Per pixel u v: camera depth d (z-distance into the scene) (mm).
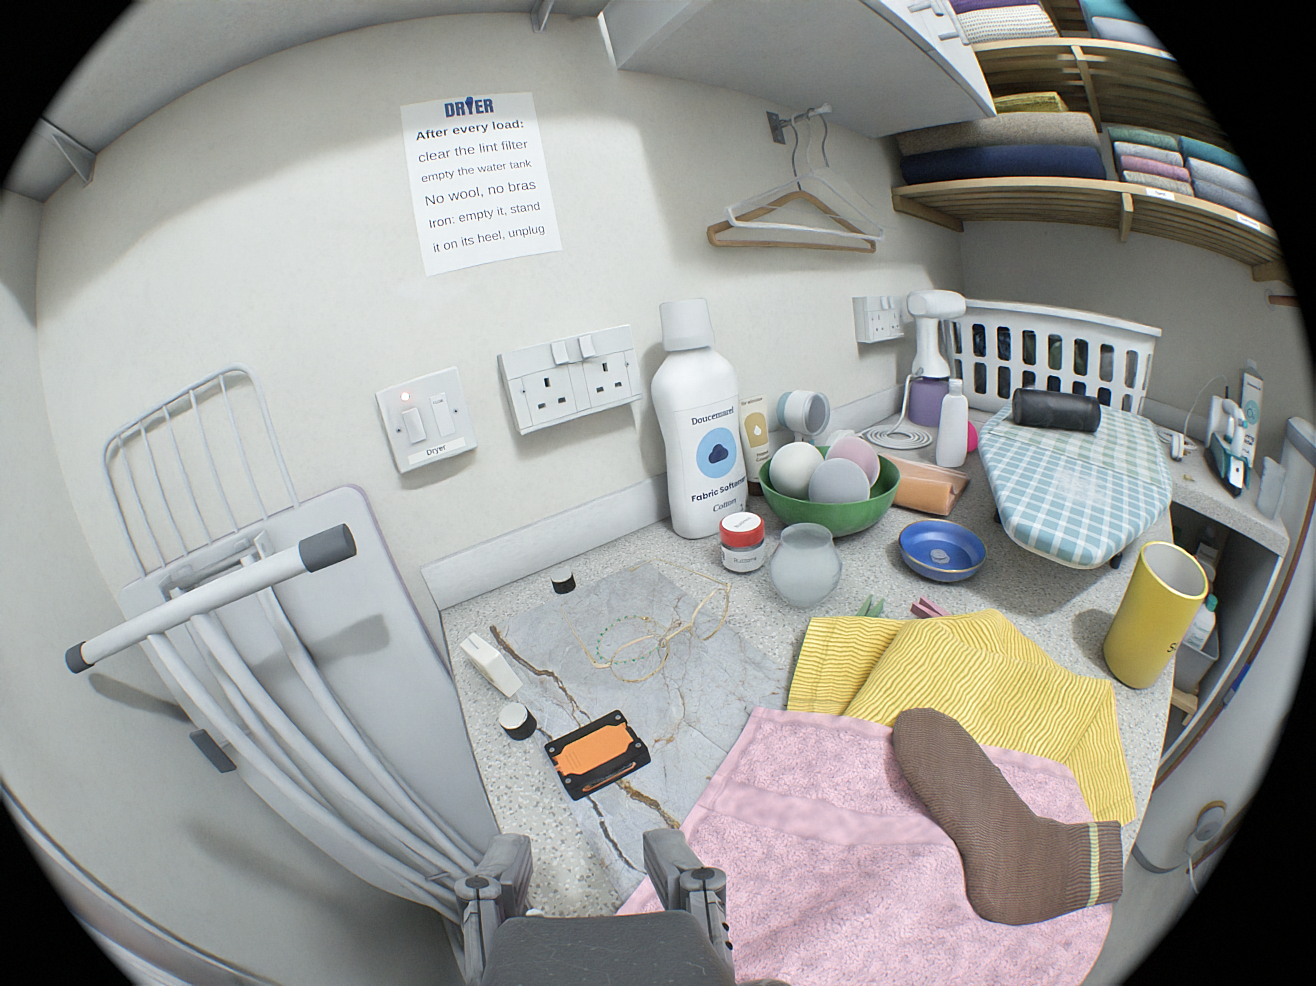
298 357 322
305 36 167
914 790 157
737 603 387
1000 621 236
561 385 430
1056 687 157
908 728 192
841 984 75
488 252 381
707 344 429
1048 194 381
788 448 473
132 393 222
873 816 163
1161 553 146
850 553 416
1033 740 150
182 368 254
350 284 327
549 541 498
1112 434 324
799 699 263
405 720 429
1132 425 329
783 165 511
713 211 484
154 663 255
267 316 292
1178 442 312
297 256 289
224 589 214
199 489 293
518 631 403
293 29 145
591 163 396
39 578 107
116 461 223
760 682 295
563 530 503
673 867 84
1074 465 293
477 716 308
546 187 383
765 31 270
